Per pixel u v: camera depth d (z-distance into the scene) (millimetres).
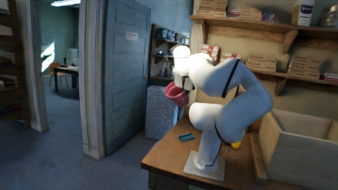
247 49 1215
